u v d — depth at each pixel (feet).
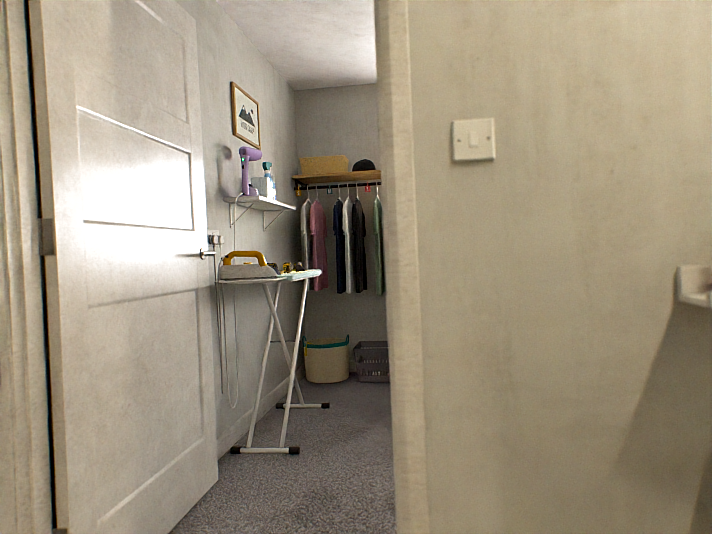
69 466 4.541
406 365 3.677
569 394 3.576
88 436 4.792
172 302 6.441
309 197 14.190
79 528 4.641
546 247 3.576
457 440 3.687
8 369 4.133
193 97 7.200
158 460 5.993
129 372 5.499
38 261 4.453
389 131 3.668
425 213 3.685
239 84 10.097
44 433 4.448
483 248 3.634
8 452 4.135
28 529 4.254
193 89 7.212
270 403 10.974
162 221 6.287
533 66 3.564
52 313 4.501
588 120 3.522
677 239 3.461
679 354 3.474
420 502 3.683
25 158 4.319
